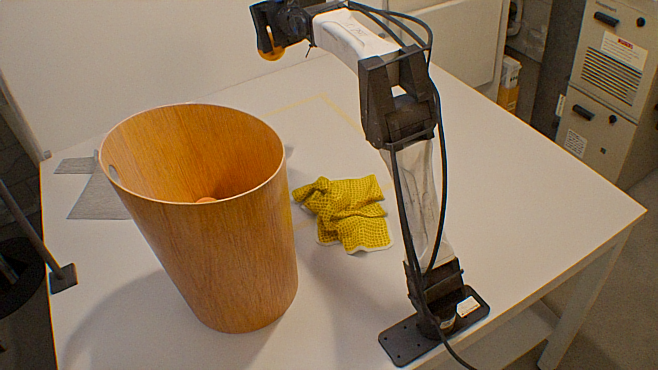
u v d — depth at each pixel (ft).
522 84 9.106
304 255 3.114
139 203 1.929
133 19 3.972
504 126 3.971
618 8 5.195
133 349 2.666
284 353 2.595
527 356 4.979
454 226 3.188
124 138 2.326
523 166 3.575
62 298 2.977
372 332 2.650
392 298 2.809
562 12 6.472
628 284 5.491
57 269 2.991
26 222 2.696
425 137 2.153
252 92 4.722
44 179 3.980
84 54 3.921
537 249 2.971
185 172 2.747
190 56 4.449
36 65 3.747
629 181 6.581
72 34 3.768
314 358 2.558
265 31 3.044
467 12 6.007
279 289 2.615
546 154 3.657
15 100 3.788
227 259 2.202
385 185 3.547
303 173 3.728
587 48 5.881
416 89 2.067
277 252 2.428
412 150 2.135
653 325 5.014
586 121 6.393
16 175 6.967
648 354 4.756
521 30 9.803
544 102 7.547
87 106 4.202
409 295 2.436
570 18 6.389
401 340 2.558
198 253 2.132
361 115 2.190
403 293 2.828
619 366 4.716
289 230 2.521
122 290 3.002
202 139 2.686
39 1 3.469
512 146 3.764
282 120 4.301
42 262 6.577
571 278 5.674
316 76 4.849
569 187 3.361
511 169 3.561
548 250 2.955
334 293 2.872
